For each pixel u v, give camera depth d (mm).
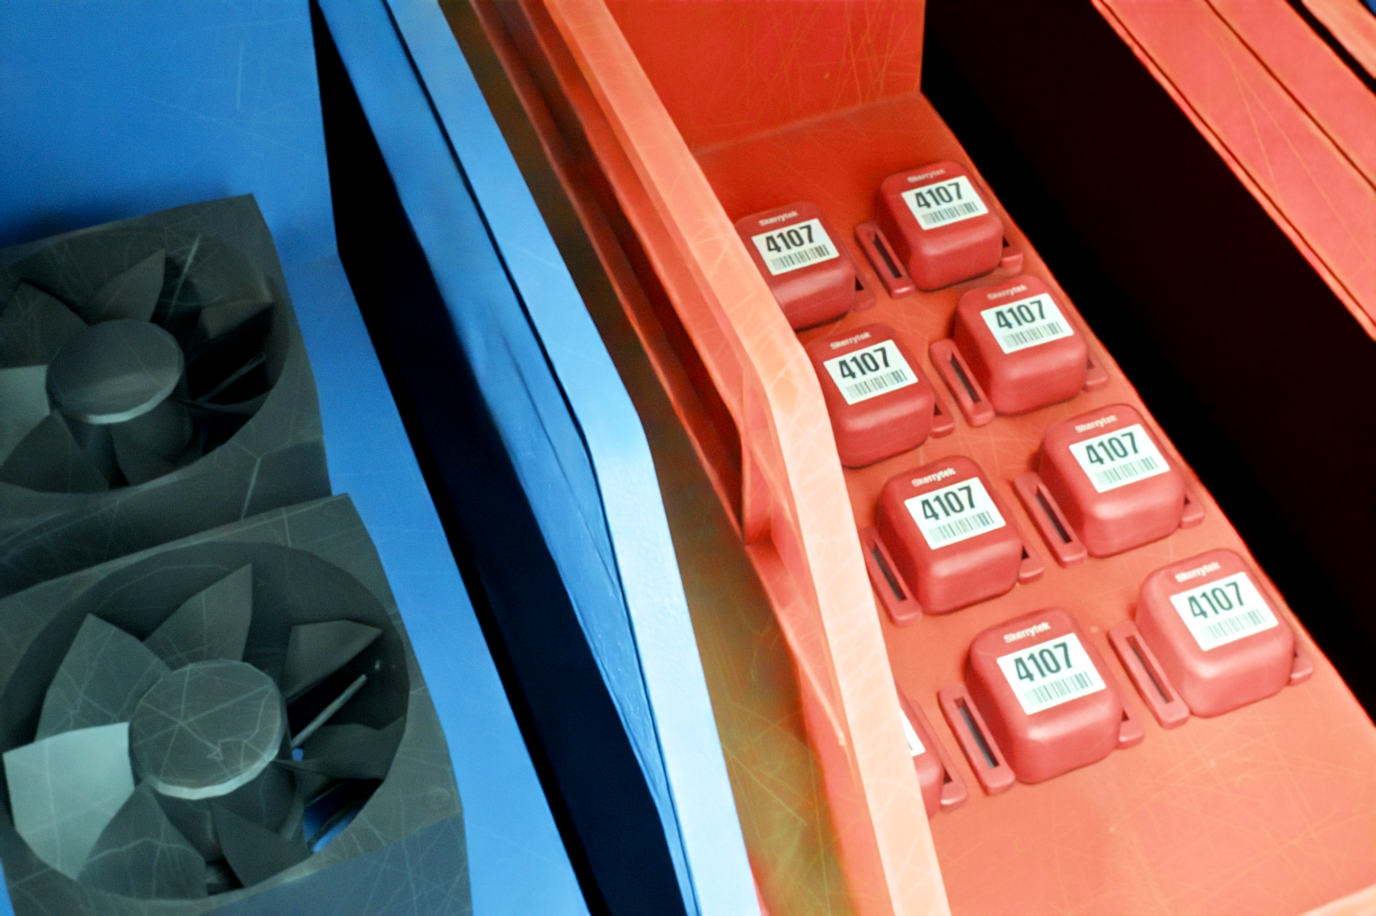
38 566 454
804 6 601
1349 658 479
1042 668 469
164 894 402
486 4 520
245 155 561
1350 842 456
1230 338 498
